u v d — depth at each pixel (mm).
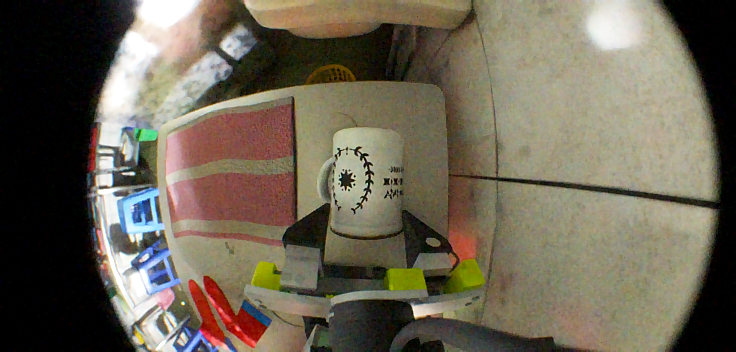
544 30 90
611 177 66
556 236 110
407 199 236
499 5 125
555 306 97
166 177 151
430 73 370
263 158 195
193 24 195
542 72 108
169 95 303
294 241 104
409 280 102
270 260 208
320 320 169
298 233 111
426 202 240
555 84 99
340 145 157
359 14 167
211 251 185
